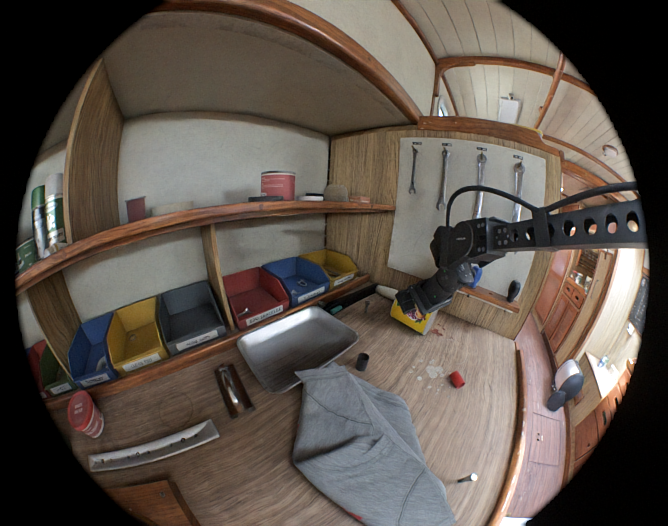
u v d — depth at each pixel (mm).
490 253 182
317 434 177
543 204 207
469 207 364
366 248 644
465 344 349
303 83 245
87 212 80
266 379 268
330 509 80
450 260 256
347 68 190
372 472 121
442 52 238
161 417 134
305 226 680
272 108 354
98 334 172
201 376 240
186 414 162
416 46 215
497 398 191
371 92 269
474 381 246
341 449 149
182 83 132
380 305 517
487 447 113
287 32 91
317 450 157
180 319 362
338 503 83
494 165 277
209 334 320
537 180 201
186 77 121
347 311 484
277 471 126
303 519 63
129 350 212
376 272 640
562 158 116
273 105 337
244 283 523
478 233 198
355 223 649
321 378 256
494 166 278
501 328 358
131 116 125
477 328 400
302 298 500
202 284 425
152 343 261
